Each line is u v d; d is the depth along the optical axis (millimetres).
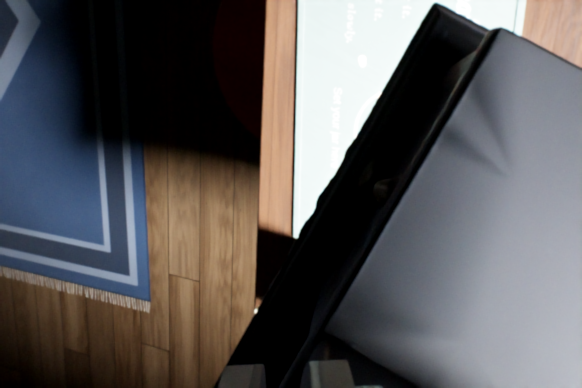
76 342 2191
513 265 169
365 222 262
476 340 172
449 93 218
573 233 166
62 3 1810
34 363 2308
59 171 1995
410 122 263
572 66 162
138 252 1964
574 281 167
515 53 164
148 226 1924
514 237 168
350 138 615
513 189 167
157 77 1761
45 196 2048
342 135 617
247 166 1731
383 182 224
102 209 1971
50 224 2075
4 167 2082
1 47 1942
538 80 164
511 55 164
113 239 1988
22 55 1920
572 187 165
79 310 2141
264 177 667
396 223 172
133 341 2085
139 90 1793
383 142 266
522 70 164
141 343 2073
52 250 2105
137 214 1923
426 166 169
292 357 279
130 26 1745
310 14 595
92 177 1950
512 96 165
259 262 700
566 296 168
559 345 169
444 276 171
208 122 1739
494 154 167
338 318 176
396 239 172
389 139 265
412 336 174
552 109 164
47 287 2169
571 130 164
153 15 1711
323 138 625
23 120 1992
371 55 584
